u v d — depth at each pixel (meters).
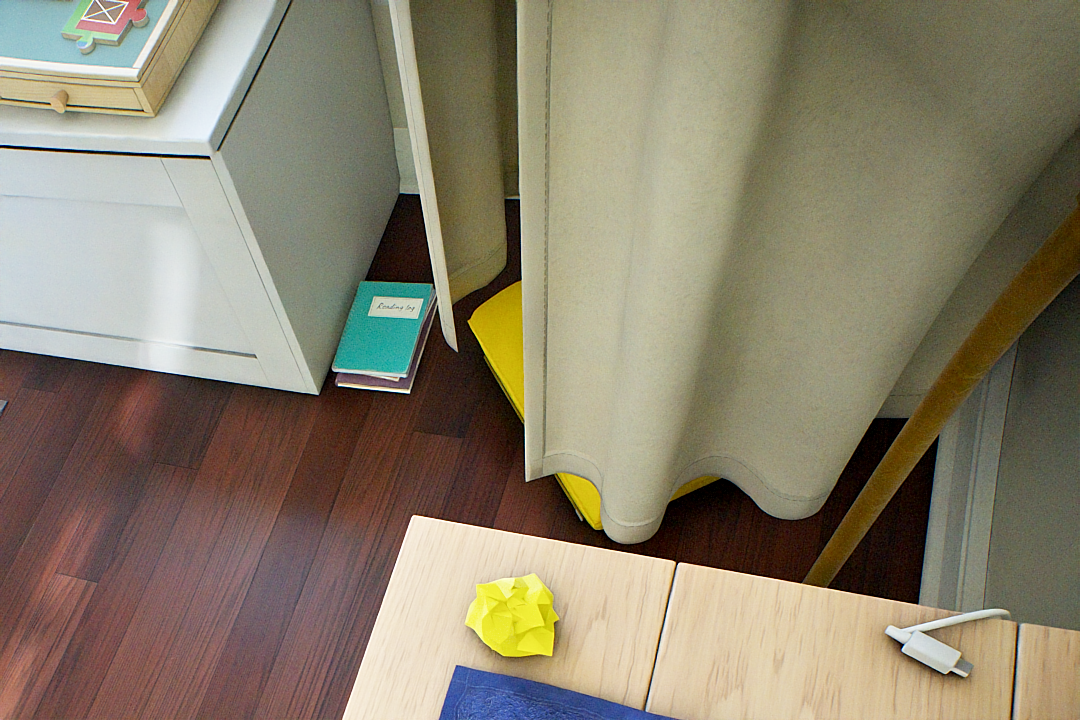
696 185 0.518
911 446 0.512
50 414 1.414
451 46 0.852
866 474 1.055
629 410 0.741
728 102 0.471
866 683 0.388
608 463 0.861
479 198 1.022
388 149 1.353
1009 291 0.411
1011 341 0.430
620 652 0.419
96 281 1.233
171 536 1.257
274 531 1.220
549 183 0.638
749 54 0.450
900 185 0.564
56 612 1.247
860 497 0.582
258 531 1.226
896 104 0.545
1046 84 0.497
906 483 1.039
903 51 0.527
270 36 0.967
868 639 0.396
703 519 1.079
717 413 0.852
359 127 1.234
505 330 1.134
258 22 0.958
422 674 0.438
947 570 0.951
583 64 0.560
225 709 1.121
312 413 1.292
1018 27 0.487
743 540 1.056
